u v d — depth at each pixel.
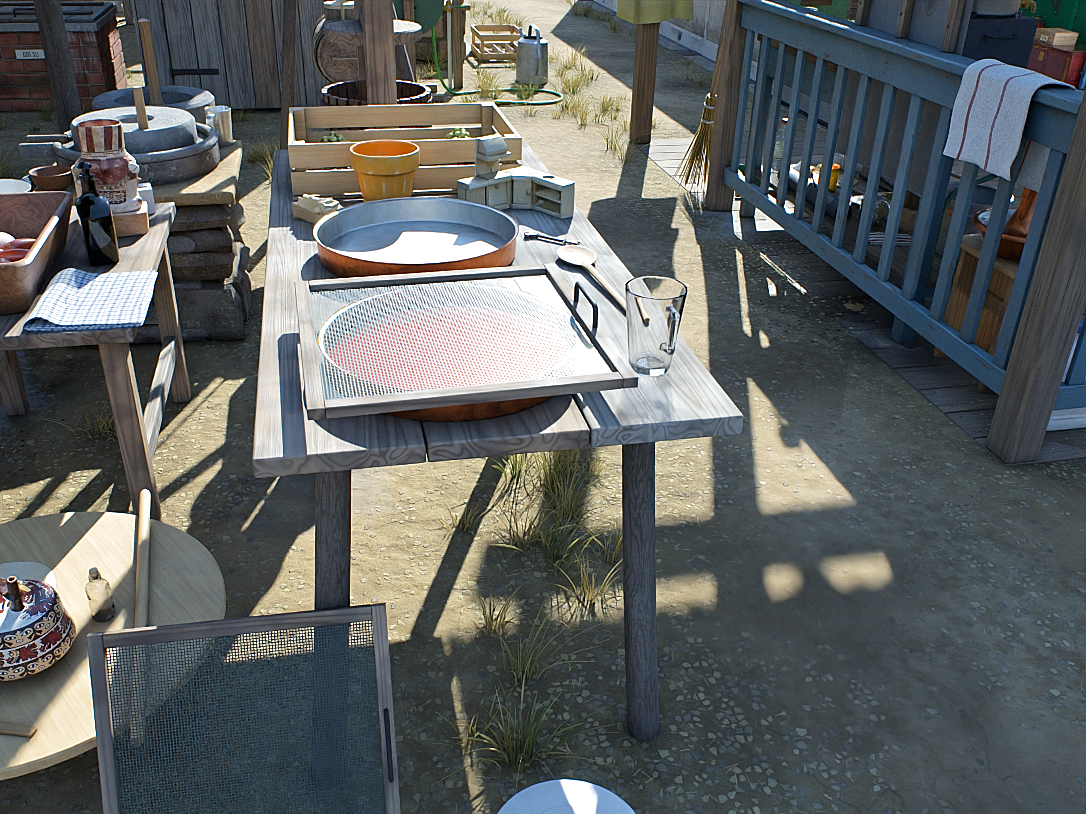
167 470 2.555
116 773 1.468
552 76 7.286
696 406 1.373
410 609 2.107
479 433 1.296
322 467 1.254
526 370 1.342
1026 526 2.427
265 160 5.129
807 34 3.604
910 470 2.640
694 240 4.204
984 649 2.041
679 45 8.656
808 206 3.919
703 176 5.053
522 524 2.268
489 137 2.050
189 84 5.871
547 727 1.830
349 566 1.510
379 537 2.326
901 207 3.140
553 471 2.411
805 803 1.695
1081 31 7.166
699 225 4.379
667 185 4.907
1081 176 2.315
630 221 4.404
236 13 5.742
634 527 1.573
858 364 3.195
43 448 2.633
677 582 2.207
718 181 4.476
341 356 1.461
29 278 1.988
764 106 4.249
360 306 1.550
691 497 2.503
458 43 6.686
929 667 1.991
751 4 3.973
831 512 2.460
